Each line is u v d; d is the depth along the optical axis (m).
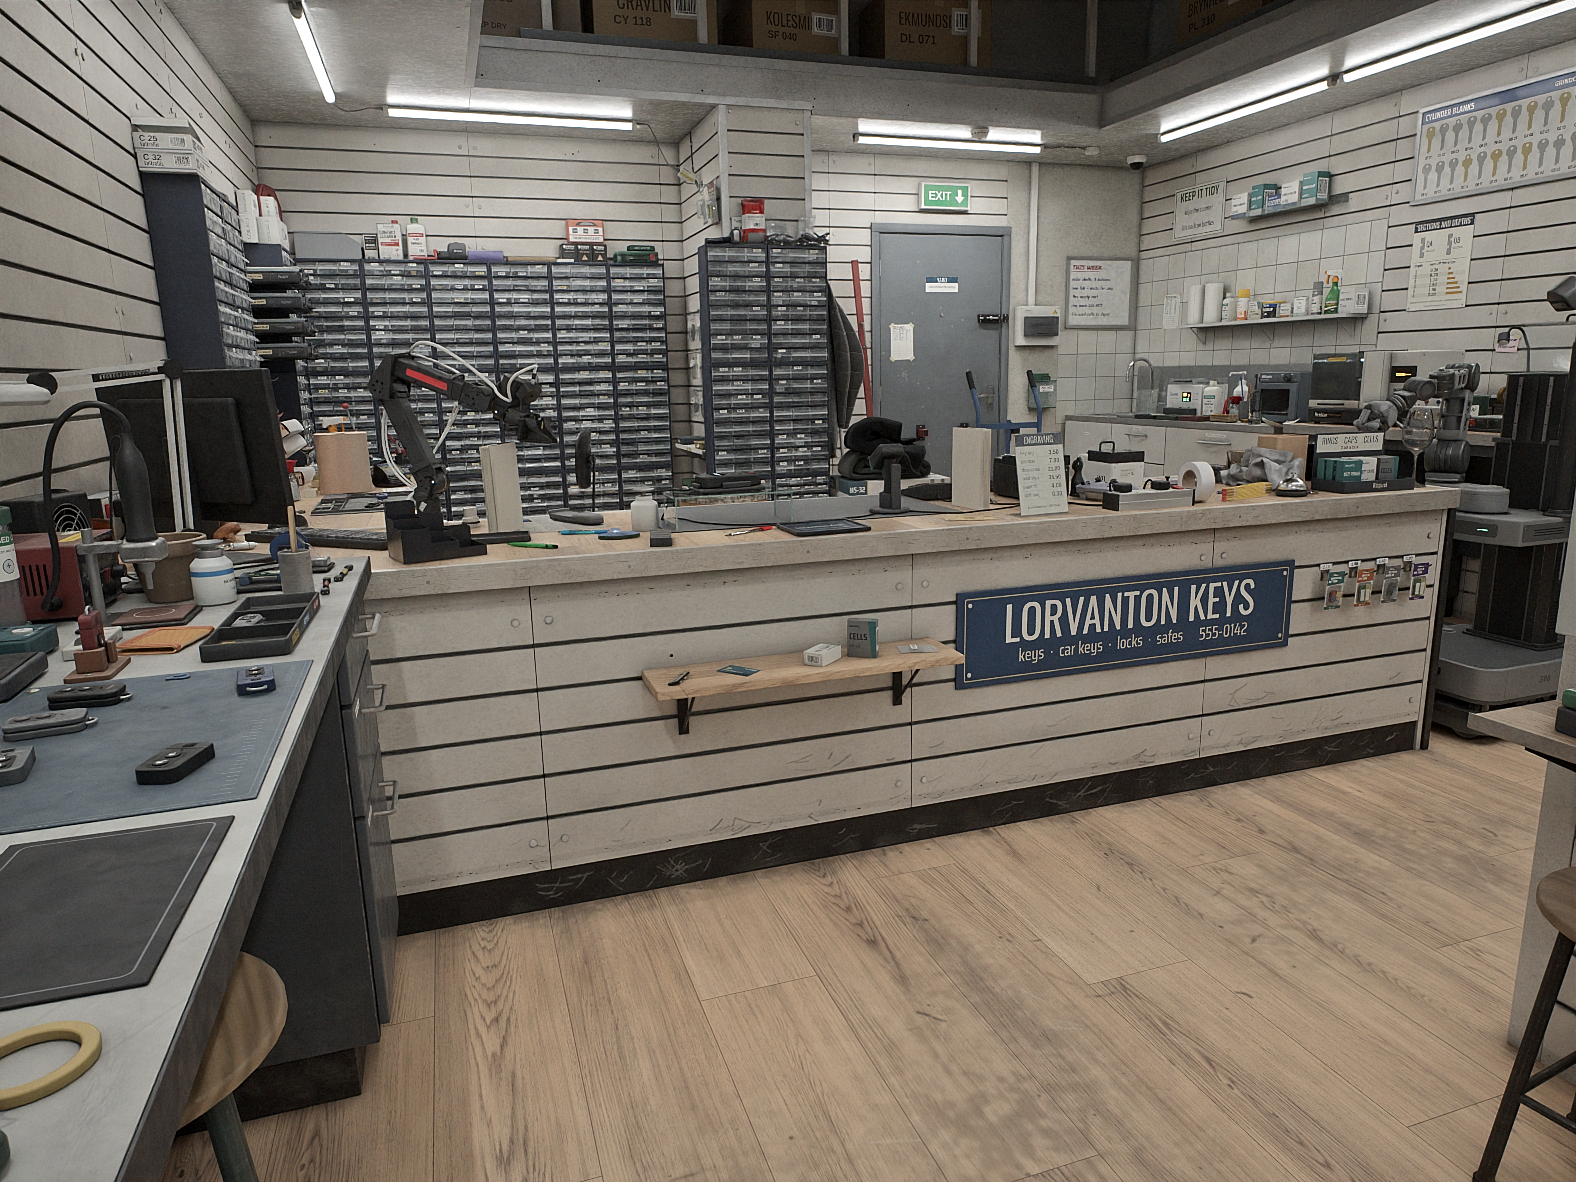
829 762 2.468
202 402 1.969
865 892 2.353
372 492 3.433
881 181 5.986
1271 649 2.866
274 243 4.430
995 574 2.520
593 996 1.980
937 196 6.069
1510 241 4.367
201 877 0.690
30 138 2.089
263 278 4.103
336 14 3.499
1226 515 2.678
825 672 2.223
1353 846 2.527
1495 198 4.411
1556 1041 1.708
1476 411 4.291
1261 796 2.829
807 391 5.038
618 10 4.776
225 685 1.128
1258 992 1.949
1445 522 2.991
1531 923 1.731
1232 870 2.420
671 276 5.693
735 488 2.480
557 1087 1.728
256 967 0.975
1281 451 3.050
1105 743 2.736
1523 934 1.746
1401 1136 1.580
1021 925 2.200
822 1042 1.830
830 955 2.102
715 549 2.231
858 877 2.423
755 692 2.367
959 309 6.312
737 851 2.439
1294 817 2.694
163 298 2.958
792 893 2.355
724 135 4.795
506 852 2.244
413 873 2.184
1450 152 4.577
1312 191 5.188
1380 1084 1.695
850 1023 1.882
